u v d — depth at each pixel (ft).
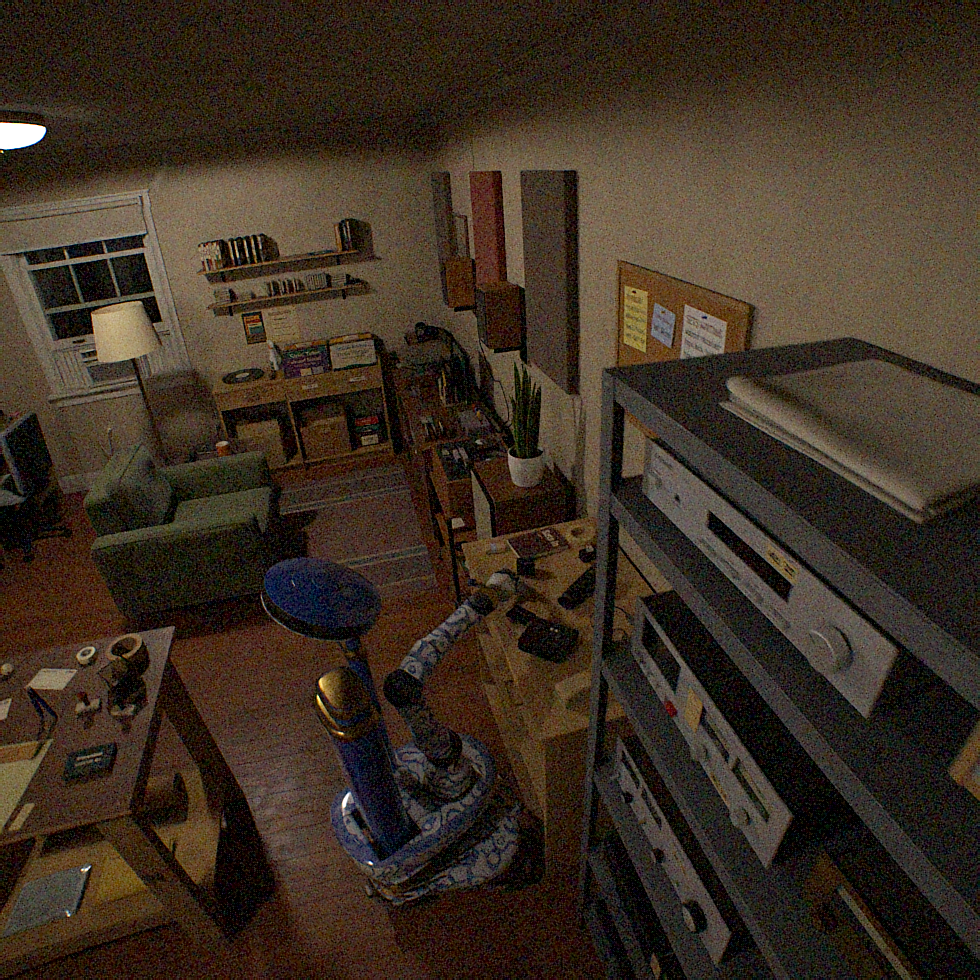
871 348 2.780
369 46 5.119
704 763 2.626
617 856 4.132
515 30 4.898
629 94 4.662
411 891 5.048
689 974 2.792
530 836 6.313
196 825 5.722
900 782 1.404
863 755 1.487
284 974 5.097
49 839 5.573
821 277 3.144
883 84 2.474
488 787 5.477
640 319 5.275
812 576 1.699
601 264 5.930
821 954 1.935
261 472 11.146
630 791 3.609
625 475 6.364
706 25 3.538
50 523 12.919
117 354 10.066
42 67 4.513
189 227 12.426
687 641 2.835
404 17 4.210
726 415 2.132
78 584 10.790
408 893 5.053
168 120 8.473
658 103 4.292
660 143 4.404
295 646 9.224
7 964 4.710
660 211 4.642
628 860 4.097
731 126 3.565
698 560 2.325
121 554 8.656
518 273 8.711
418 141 12.973
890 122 2.487
